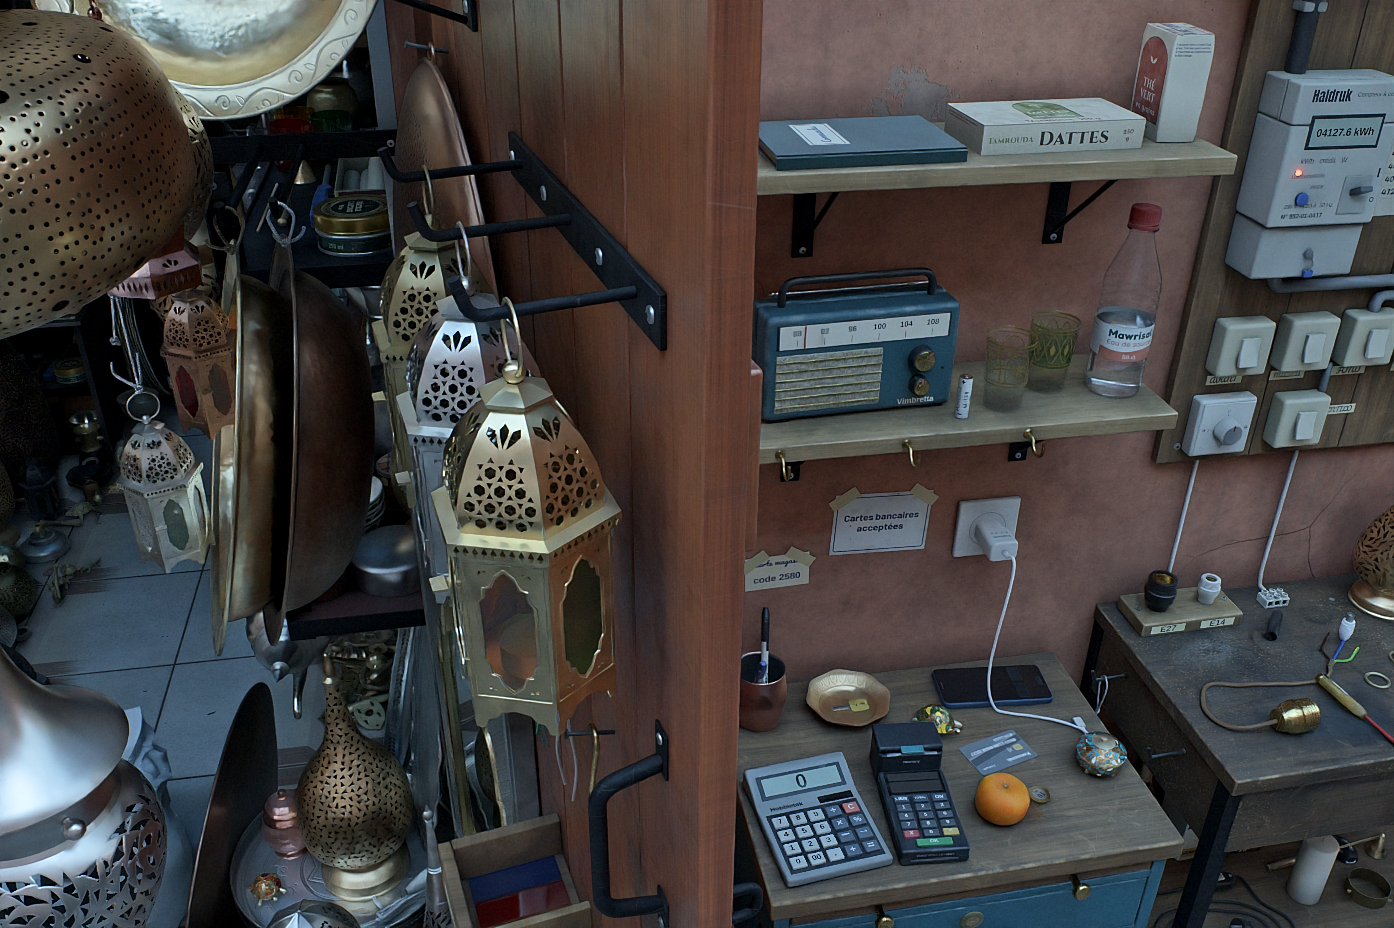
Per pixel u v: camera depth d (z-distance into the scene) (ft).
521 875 3.525
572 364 2.376
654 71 1.618
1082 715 5.154
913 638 5.384
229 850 5.712
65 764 1.876
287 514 3.451
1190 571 5.508
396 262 2.472
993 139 3.811
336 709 5.306
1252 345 4.730
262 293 3.591
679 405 1.765
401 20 3.698
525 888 3.483
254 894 5.657
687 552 1.854
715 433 1.688
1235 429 4.887
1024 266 4.556
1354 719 4.803
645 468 1.999
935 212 4.376
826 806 4.613
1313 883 5.729
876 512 4.993
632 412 2.016
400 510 5.924
